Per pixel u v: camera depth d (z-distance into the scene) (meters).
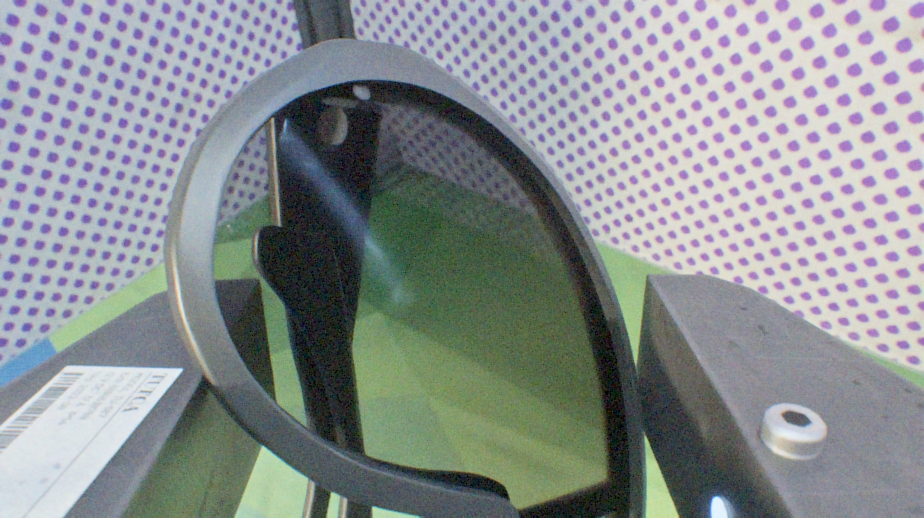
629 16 0.494
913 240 0.459
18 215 0.535
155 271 0.644
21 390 0.083
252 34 0.639
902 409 0.079
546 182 0.112
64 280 0.585
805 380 0.084
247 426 0.085
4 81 0.492
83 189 0.568
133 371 0.086
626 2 0.489
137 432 0.076
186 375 0.086
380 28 0.662
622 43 0.510
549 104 0.585
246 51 0.641
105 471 0.070
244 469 0.102
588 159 0.592
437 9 0.603
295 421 0.090
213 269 0.086
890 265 0.478
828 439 0.074
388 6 0.639
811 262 0.515
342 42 0.105
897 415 0.078
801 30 0.428
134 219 0.615
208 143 0.091
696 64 0.483
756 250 0.539
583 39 0.528
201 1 0.587
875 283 0.493
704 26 0.464
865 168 0.451
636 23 0.494
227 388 0.084
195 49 0.599
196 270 0.085
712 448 0.084
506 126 0.111
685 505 0.094
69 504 0.066
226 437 0.094
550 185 0.112
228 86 0.640
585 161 0.596
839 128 0.447
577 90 0.559
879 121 0.430
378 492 0.090
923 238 0.454
